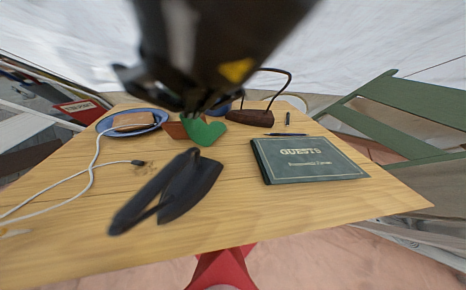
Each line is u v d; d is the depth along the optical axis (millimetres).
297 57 498
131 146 245
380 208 170
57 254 121
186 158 116
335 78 648
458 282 514
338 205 171
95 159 216
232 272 163
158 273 500
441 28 322
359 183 200
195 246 130
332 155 224
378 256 570
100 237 133
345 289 487
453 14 286
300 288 484
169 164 106
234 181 193
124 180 187
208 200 168
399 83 314
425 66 497
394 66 505
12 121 275
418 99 285
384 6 283
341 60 489
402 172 411
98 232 136
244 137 284
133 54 434
